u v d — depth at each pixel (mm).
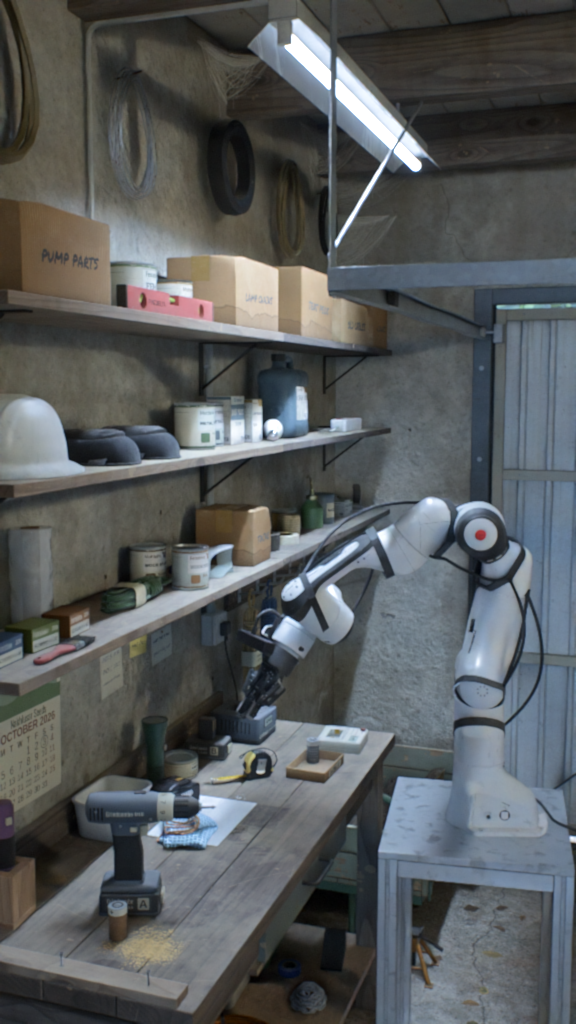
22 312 1667
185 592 2357
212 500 2909
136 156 2449
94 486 2320
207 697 2987
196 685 2908
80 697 2297
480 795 2214
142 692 2588
